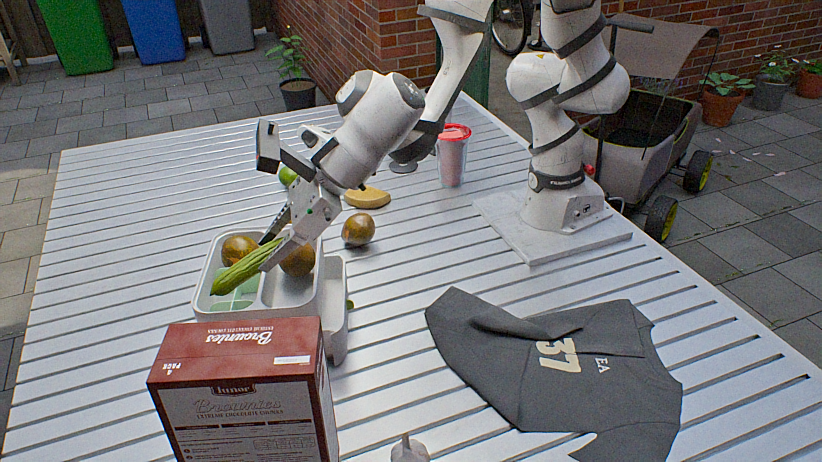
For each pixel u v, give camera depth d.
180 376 0.699
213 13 5.136
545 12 1.120
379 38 3.041
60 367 1.093
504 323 1.128
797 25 4.152
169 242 1.415
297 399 0.722
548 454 0.921
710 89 3.944
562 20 1.101
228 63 5.195
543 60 1.231
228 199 1.572
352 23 3.417
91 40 4.896
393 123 0.873
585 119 3.844
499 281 1.268
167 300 1.241
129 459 0.930
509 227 1.404
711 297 1.212
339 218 1.484
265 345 0.737
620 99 1.189
